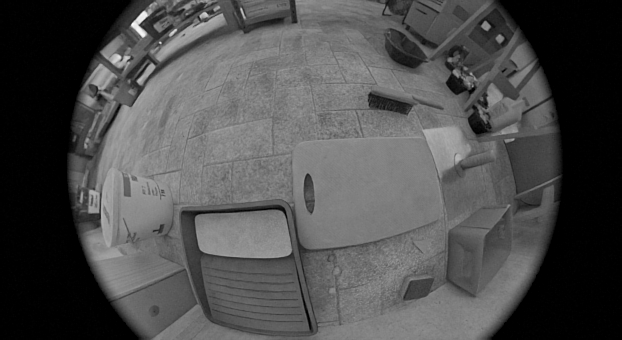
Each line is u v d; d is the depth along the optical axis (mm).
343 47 439
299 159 273
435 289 191
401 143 281
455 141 313
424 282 182
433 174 259
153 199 198
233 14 461
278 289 191
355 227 235
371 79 376
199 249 220
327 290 220
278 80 376
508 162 289
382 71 393
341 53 422
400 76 390
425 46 529
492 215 161
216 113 349
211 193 281
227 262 213
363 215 241
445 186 274
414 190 251
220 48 505
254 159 303
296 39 467
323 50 429
